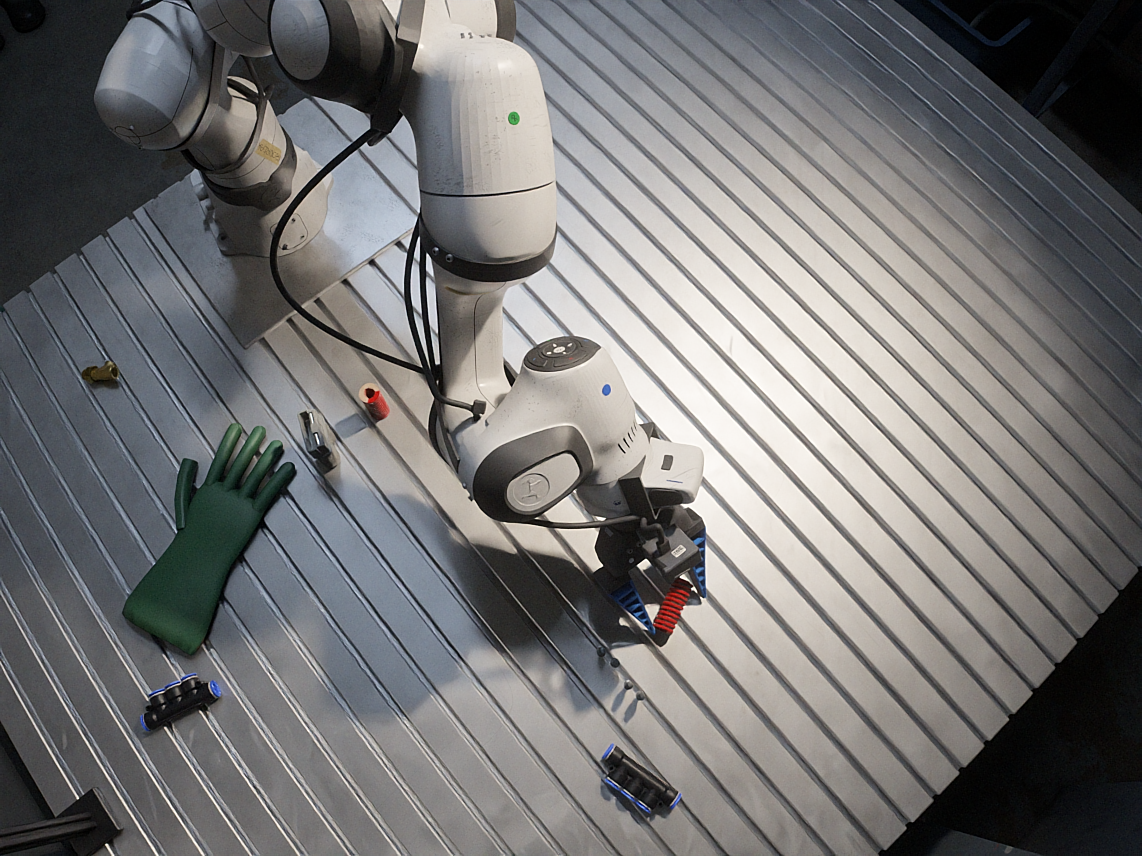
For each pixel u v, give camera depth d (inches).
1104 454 40.76
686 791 35.59
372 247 43.63
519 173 23.89
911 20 49.91
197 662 37.05
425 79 23.18
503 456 28.29
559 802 35.40
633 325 42.71
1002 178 46.10
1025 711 68.21
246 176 37.73
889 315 43.10
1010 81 90.22
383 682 36.94
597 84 47.71
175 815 34.86
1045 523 39.57
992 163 46.71
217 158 35.99
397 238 43.85
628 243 44.26
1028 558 39.01
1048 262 44.35
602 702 36.79
